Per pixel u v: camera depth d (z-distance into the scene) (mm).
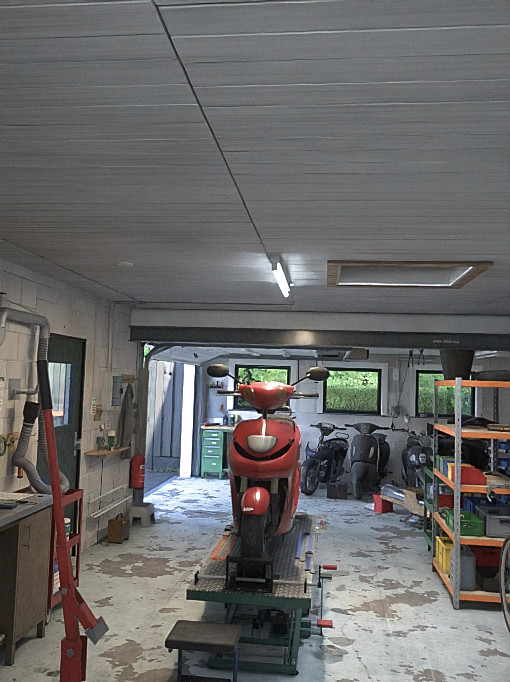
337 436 11159
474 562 5024
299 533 4905
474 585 5013
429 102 1828
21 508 3806
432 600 5128
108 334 6791
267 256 4144
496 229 3247
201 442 11622
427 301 6036
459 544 4965
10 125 2103
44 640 4108
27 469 4645
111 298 6618
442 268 5015
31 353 5028
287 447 4157
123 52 1602
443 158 2266
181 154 2315
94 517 6096
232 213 3102
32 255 4257
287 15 1417
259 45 1545
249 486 4004
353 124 1997
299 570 3935
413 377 11227
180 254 4164
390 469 11184
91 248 4067
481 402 11058
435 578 5722
